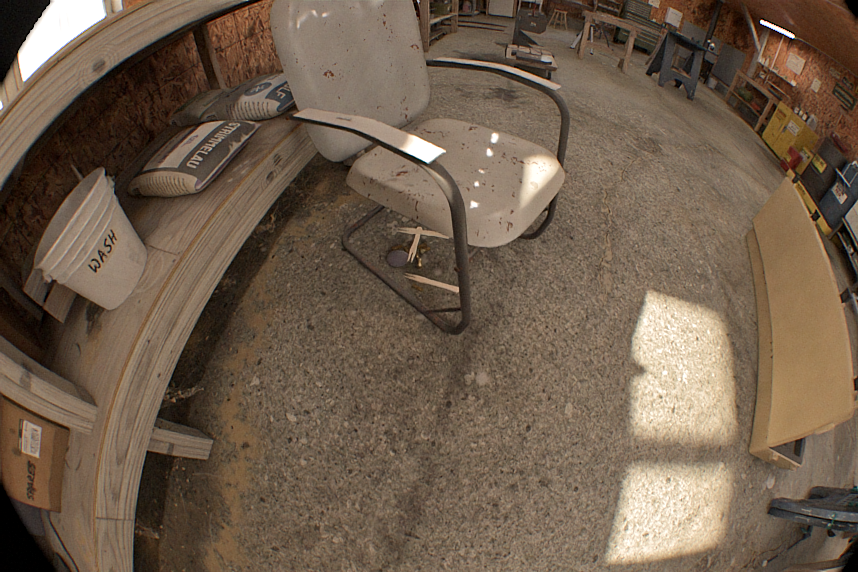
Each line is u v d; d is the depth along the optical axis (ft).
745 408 2.419
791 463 1.570
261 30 3.986
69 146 1.314
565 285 3.371
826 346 1.383
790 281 2.416
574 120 5.777
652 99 7.838
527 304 3.223
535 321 3.115
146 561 1.028
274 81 2.536
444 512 2.089
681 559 1.528
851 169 2.979
